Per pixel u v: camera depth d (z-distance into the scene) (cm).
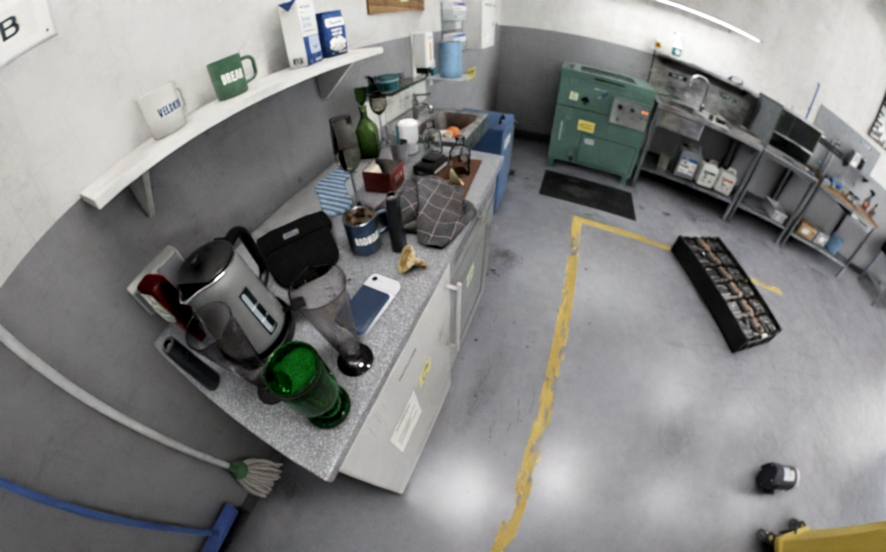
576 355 150.9
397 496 110.8
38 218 24.0
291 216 84.8
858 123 93.9
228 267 41.5
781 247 207.6
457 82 191.0
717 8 130.1
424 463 120.2
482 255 128.2
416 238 75.6
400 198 76.3
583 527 96.9
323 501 108.0
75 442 33.5
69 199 29.7
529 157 293.6
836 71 83.8
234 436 89.8
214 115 42.0
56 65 16.3
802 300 161.6
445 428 130.3
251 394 49.6
